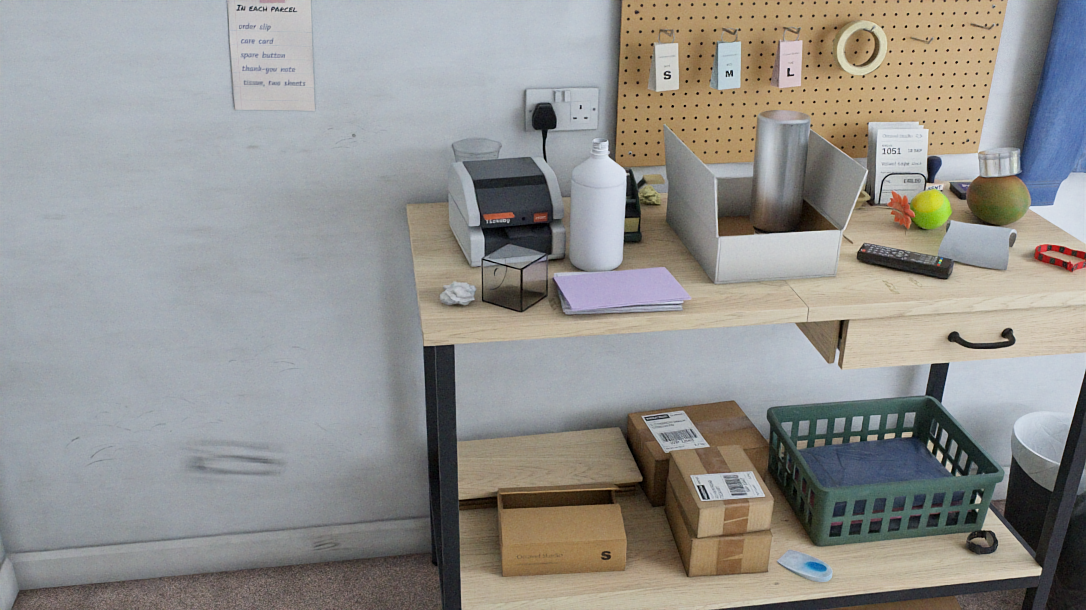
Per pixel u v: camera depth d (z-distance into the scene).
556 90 2.092
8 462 2.259
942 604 2.196
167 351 2.208
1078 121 2.240
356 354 2.281
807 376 2.496
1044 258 1.907
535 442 2.361
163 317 2.174
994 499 2.741
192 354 2.220
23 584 2.380
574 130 2.143
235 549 2.431
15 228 2.047
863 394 2.546
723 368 2.449
